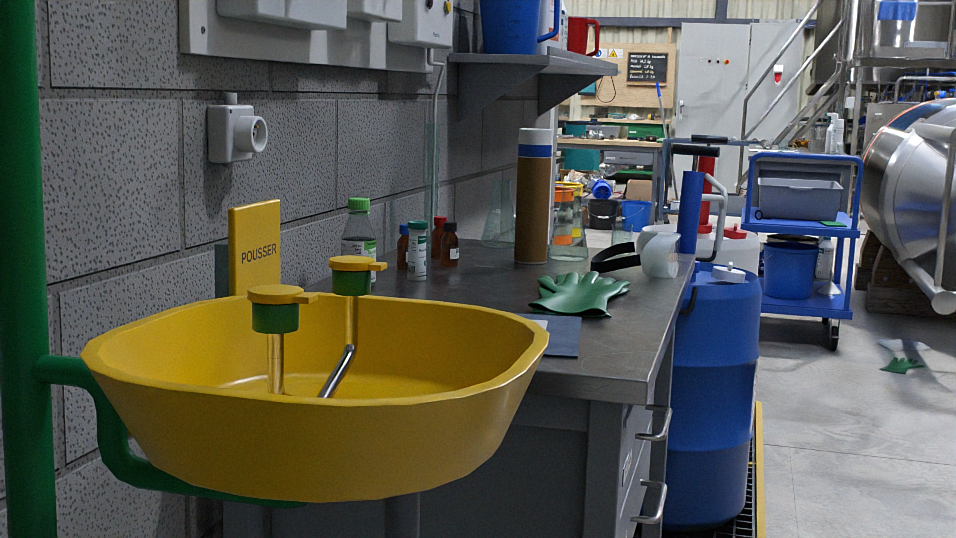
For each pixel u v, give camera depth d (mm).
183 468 672
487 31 2373
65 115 1062
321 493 652
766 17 13988
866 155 6713
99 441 830
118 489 1205
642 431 1526
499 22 2345
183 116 1283
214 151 1340
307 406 612
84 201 1103
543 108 3388
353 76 1816
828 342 5284
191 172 1311
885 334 5509
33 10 800
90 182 1111
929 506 3164
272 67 1509
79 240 1100
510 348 841
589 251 2102
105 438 827
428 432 642
